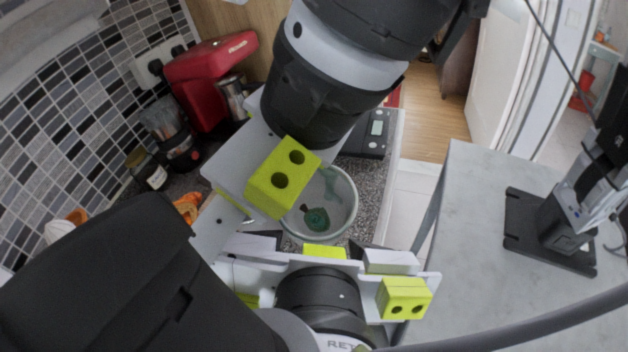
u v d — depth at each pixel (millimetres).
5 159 209
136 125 496
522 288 219
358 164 451
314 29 73
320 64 78
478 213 315
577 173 162
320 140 120
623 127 86
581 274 183
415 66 2585
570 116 1487
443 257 289
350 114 103
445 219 326
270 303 144
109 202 455
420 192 1397
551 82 658
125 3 362
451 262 280
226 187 103
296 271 134
